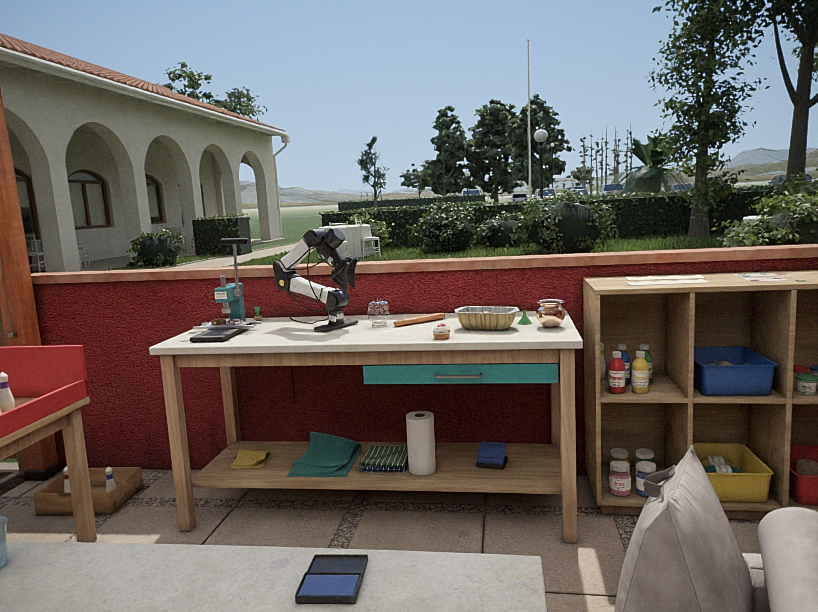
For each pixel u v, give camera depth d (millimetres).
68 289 3084
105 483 2992
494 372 2265
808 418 2640
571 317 2748
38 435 2253
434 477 2494
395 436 2962
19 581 1267
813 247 2551
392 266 2816
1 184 2908
